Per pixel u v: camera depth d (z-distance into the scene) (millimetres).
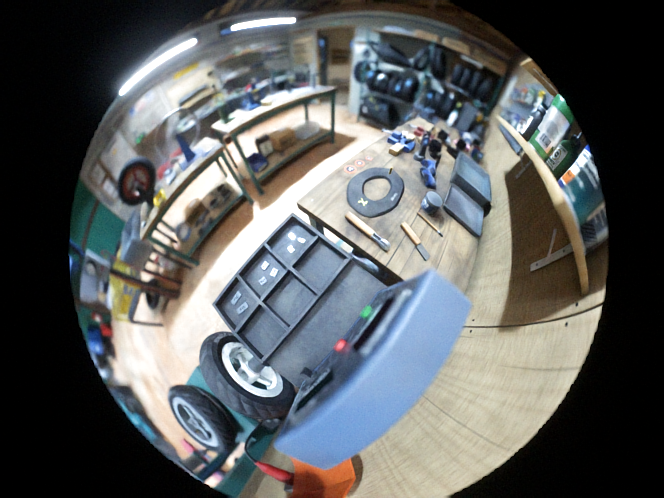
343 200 511
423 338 152
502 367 127
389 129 2122
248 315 381
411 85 1187
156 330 896
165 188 704
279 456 271
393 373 137
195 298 1155
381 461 116
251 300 425
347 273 469
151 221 589
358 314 425
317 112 2537
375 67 1381
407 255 447
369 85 1513
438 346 147
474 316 324
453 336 151
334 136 2107
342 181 544
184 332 994
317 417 114
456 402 161
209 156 804
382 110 1811
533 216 211
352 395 127
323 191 523
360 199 499
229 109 1870
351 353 223
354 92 2098
